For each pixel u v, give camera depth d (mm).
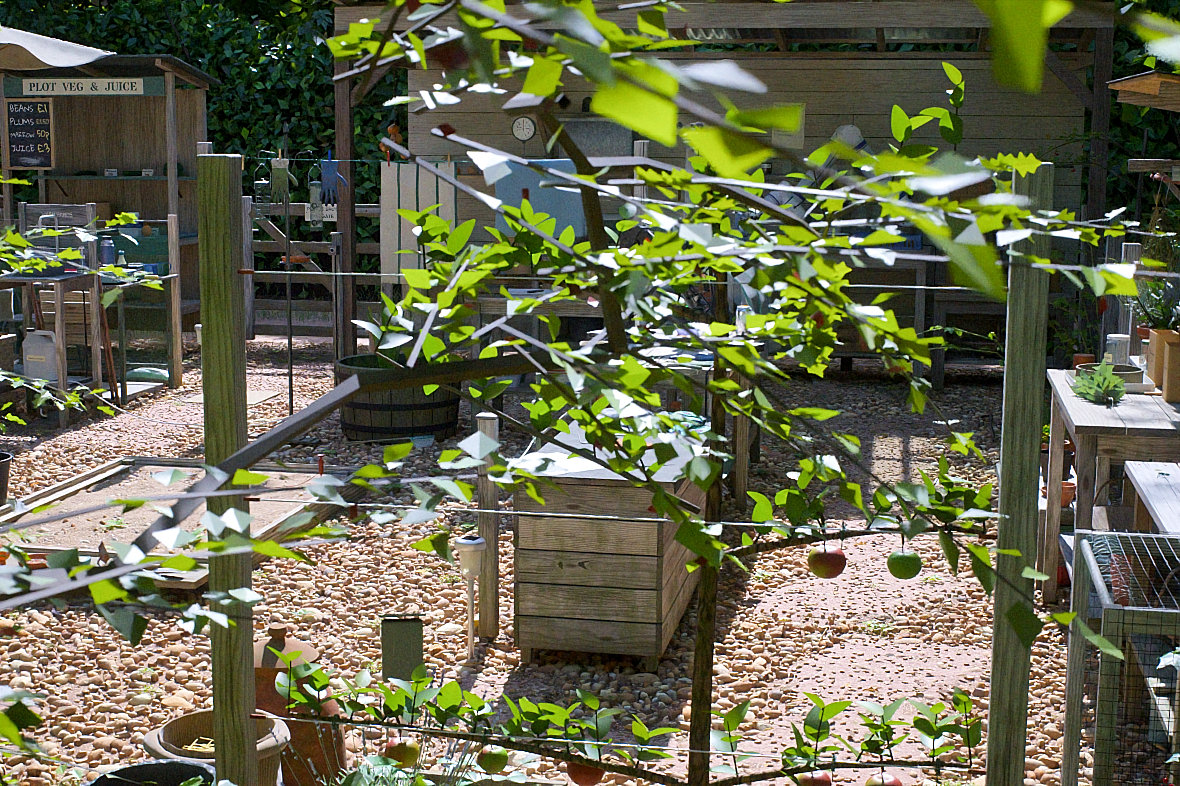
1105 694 2705
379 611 5707
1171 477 4385
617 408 1323
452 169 8297
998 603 2717
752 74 11142
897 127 2729
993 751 2755
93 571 1120
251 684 3044
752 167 11235
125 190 12209
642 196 8105
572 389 1439
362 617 5646
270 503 6920
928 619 5673
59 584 1086
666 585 5088
